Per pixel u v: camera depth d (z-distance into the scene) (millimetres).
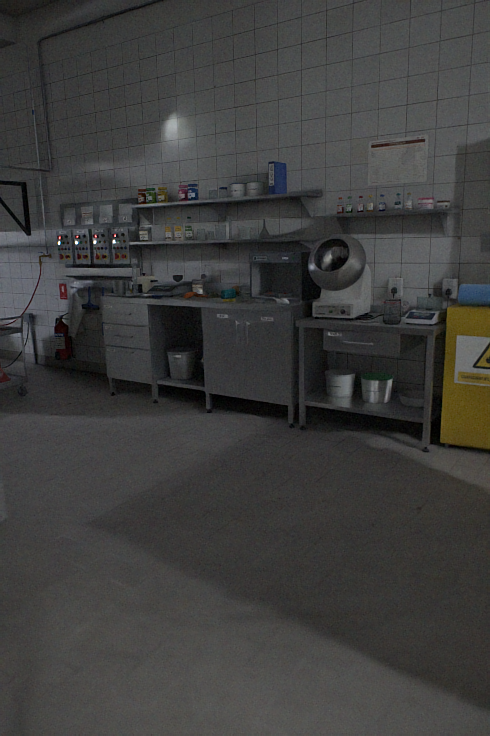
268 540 2654
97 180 5593
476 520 2788
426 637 1988
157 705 1728
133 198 5342
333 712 1685
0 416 4691
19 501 3127
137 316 4835
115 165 5425
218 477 3373
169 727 1648
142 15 4920
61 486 3305
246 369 4313
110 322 5032
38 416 4662
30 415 4696
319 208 4365
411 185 3956
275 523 2811
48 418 4602
